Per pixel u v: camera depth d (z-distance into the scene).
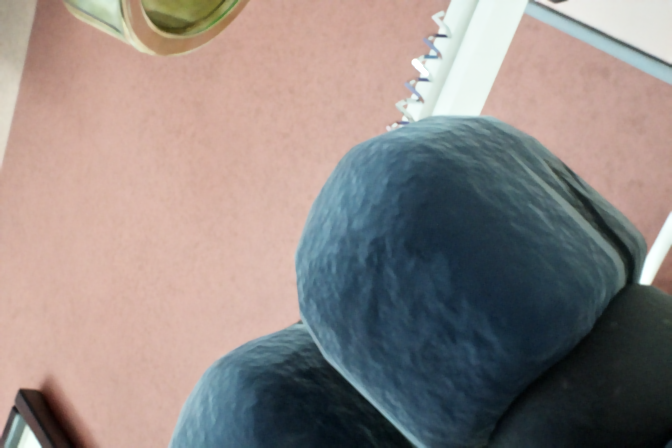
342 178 0.070
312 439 0.076
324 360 0.081
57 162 0.924
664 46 0.482
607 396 0.064
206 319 0.734
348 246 0.069
